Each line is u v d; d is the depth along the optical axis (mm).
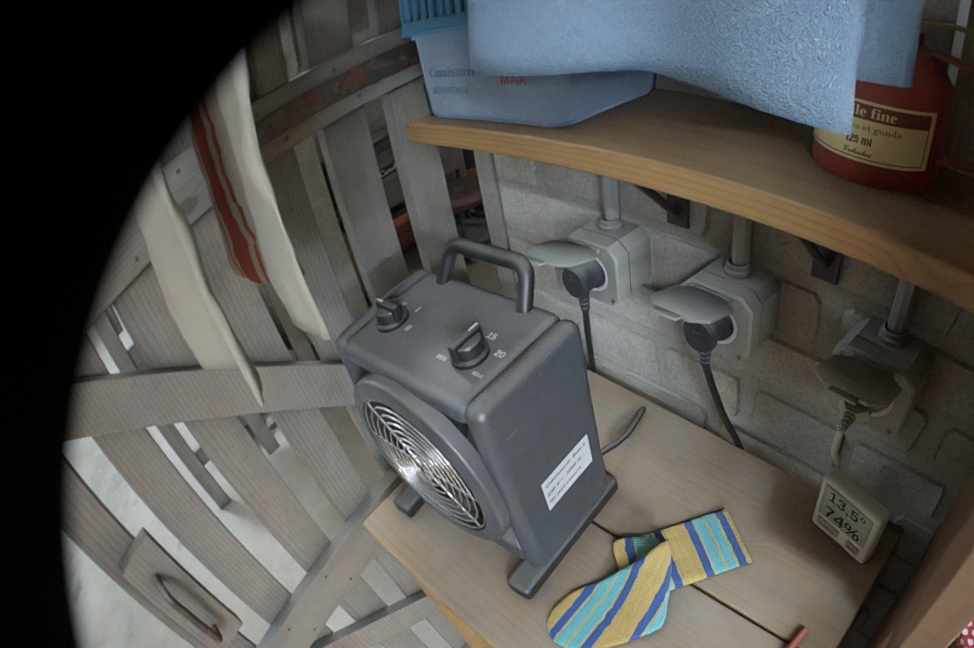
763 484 619
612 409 668
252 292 425
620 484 613
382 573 1453
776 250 487
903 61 172
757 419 669
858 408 456
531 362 393
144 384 321
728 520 589
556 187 566
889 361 445
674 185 299
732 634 529
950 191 294
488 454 395
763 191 275
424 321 418
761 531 588
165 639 1241
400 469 514
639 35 161
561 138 318
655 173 299
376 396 402
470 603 532
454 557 558
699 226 511
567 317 730
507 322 415
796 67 131
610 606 534
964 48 253
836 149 277
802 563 570
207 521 465
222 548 496
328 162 438
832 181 286
